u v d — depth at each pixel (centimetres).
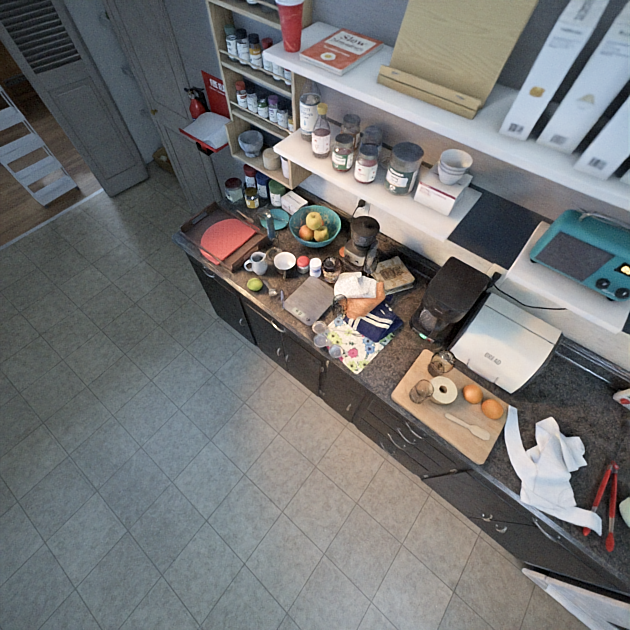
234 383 221.2
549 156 72.4
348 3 98.1
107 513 183.7
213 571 171.0
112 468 194.9
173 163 252.8
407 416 122.7
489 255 125.6
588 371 130.1
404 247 151.0
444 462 137.3
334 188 155.8
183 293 257.0
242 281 151.4
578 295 90.1
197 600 165.5
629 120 60.7
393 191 108.5
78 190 315.5
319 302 143.7
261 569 171.5
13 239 283.9
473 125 78.3
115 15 175.2
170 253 277.1
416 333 136.7
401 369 130.5
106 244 281.9
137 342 235.9
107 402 214.4
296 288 149.5
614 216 91.7
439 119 79.6
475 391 120.5
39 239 284.3
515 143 74.8
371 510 184.8
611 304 88.7
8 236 285.7
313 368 167.7
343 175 114.8
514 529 138.0
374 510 184.8
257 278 152.2
